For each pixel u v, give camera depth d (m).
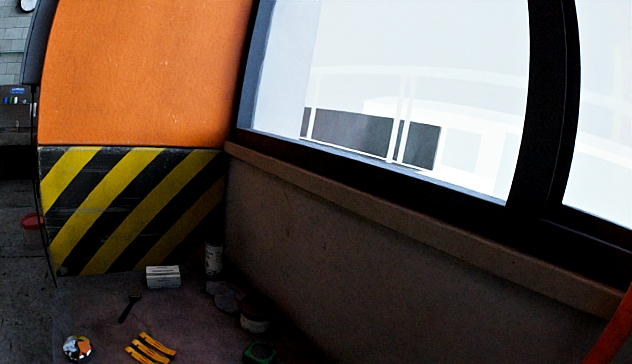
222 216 1.120
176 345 0.546
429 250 0.451
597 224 0.220
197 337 0.598
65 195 0.658
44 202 0.603
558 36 0.238
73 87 0.599
